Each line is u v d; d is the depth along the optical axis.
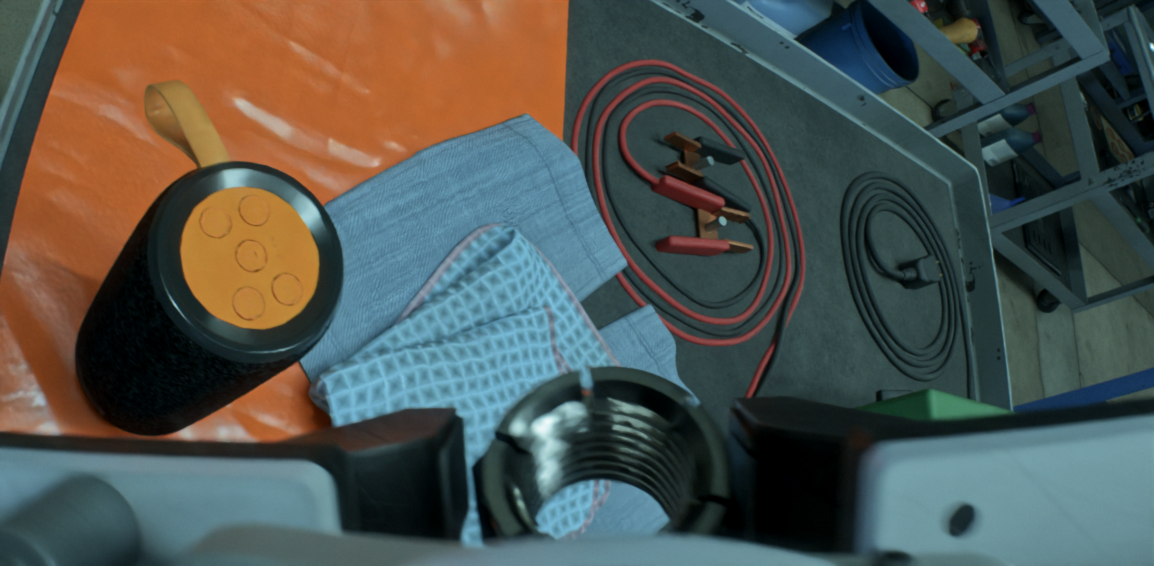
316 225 0.278
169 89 0.278
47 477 0.064
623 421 0.132
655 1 0.703
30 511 0.055
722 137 0.698
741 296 0.653
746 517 0.121
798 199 0.740
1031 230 2.858
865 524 0.065
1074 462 0.062
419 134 0.522
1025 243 2.816
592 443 0.137
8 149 0.369
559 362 0.512
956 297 0.867
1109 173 2.237
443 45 0.553
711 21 0.726
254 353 0.252
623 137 0.623
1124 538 0.063
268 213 0.269
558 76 0.607
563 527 0.481
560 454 0.135
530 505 0.134
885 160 0.860
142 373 0.280
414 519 0.116
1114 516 0.062
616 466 0.144
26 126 0.377
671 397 0.126
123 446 0.071
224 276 0.254
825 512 0.110
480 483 0.129
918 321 0.811
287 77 0.477
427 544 0.050
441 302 0.480
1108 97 2.688
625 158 0.619
